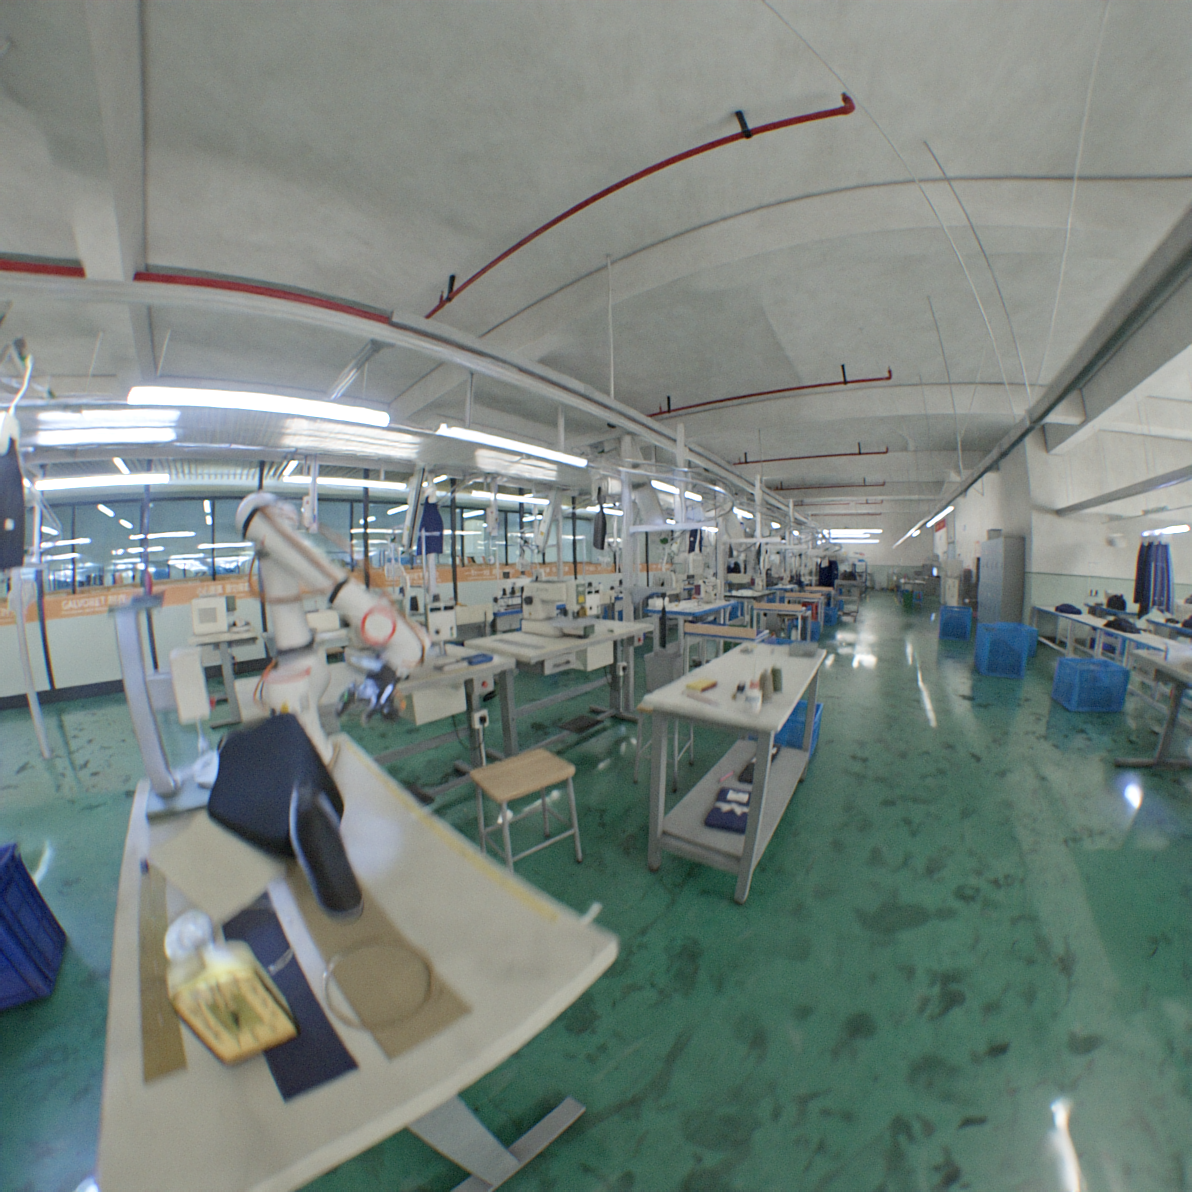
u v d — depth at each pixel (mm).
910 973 682
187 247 1207
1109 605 2790
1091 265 911
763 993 779
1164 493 2368
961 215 1092
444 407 4713
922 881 1051
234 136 629
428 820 628
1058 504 4003
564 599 2418
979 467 1945
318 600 4743
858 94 722
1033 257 1238
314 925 343
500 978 326
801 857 1371
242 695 1163
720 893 1239
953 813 1390
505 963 349
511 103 1064
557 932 404
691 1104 461
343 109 802
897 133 875
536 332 3256
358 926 363
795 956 892
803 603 6949
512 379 1974
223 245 1398
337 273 2262
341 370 3957
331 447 2401
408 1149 280
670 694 1351
